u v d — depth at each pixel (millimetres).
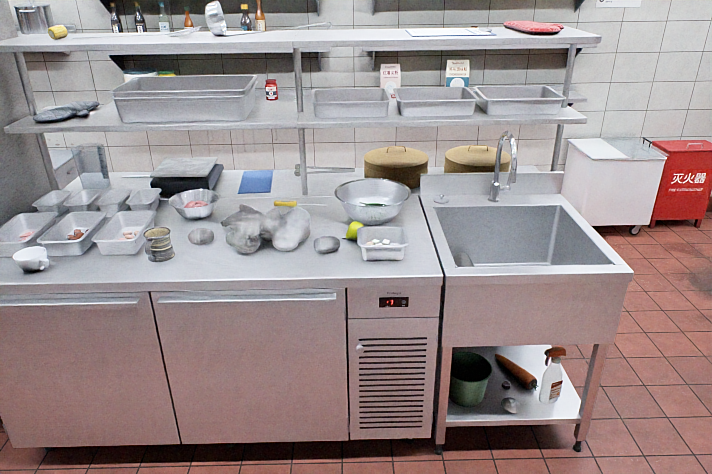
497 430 2305
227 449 2233
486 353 2479
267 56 3729
